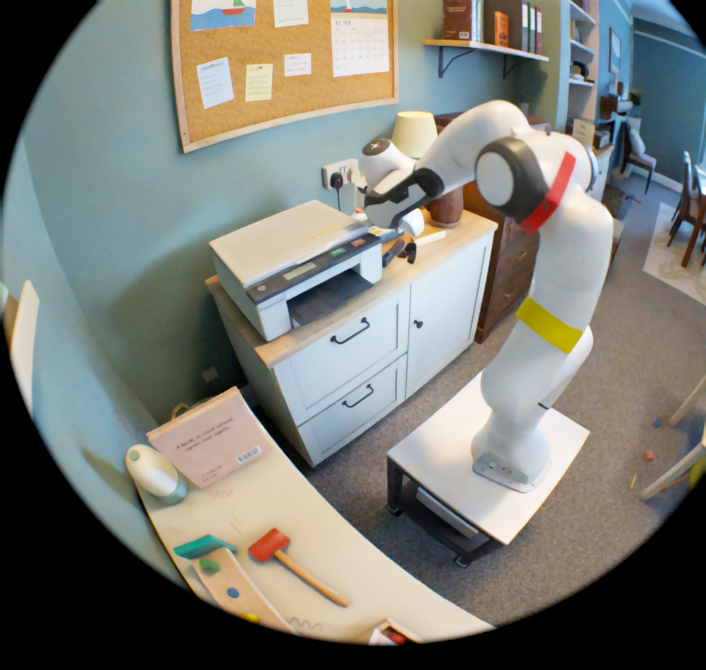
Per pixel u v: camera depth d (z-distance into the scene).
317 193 1.316
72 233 0.696
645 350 1.639
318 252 0.920
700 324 1.725
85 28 0.464
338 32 1.044
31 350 0.215
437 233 1.263
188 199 0.962
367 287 0.961
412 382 1.437
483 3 1.467
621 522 0.832
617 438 1.209
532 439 0.644
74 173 0.643
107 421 0.564
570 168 0.400
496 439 0.647
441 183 0.600
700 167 2.717
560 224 0.406
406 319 1.185
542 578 0.726
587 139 2.048
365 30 1.110
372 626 0.286
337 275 1.008
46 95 0.469
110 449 0.480
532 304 0.476
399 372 1.314
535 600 0.643
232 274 0.852
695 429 1.079
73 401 0.424
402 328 1.191
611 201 2.970
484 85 1.759
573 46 2.105
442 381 1.630
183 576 0.332
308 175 1.253
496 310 1.790
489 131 0.476
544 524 0.943
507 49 1.370
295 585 0.349
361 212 1.328
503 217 1.428
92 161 0.677
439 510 0.854
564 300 0.429
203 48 0.767
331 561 0.399
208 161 0.961
